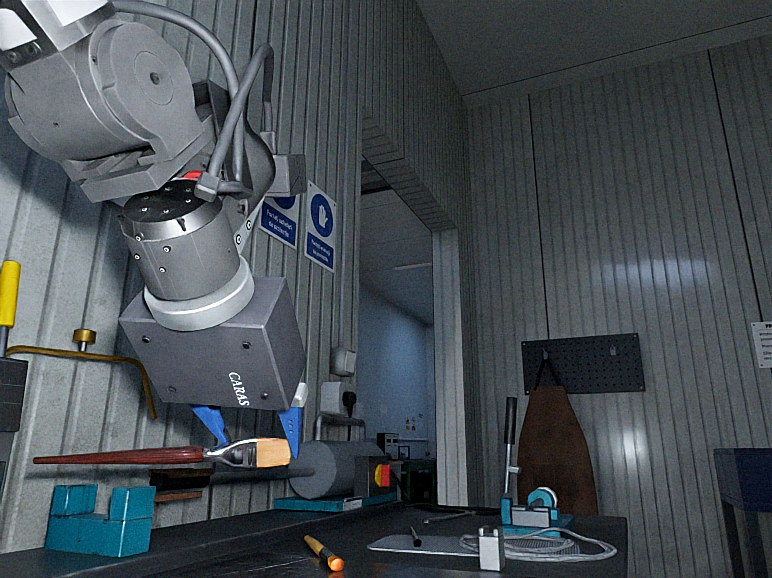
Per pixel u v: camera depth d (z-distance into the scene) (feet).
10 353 2.111
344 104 5.763
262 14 4.456
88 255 2.710
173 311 1.050
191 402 1.287
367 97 6.389
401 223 20.688
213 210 1.005
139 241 0.960
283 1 4.800
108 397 2.726
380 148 7.144
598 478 8.750
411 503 4.060
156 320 1.101
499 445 9.513
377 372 28.880
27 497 2.309
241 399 1.249
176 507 3.052
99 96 0.799
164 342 1.154
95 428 2.640
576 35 9.555
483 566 1.981
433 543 2.495
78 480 2.530
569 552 2.284
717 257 8.901
